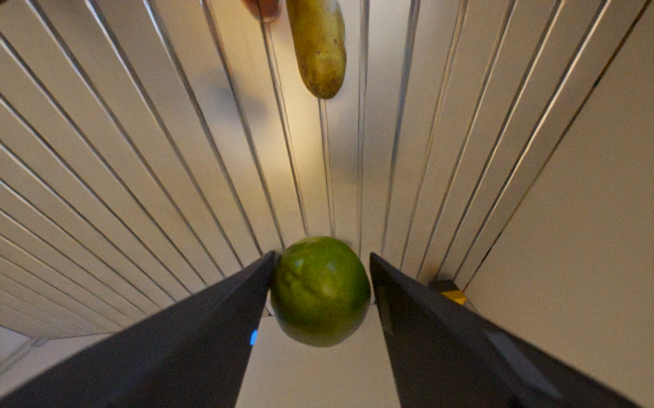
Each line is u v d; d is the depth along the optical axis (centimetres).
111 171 24.4
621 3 18.0
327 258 7.3
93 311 42.5
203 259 34.9
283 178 26.3
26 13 15.8
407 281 6.2
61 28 16.5
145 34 17.0
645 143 19.1
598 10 18.5
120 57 17.9
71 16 16.1
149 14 16.3
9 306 39.6
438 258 39.6
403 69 20.8
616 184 21.3
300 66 16.5
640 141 19.4
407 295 5.5
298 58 16.2
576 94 22.5
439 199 30.4
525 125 24.3
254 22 17.1
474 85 21.2
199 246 32.9
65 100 19.5
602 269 23.1
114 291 39.1
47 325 44.6
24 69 17.9
